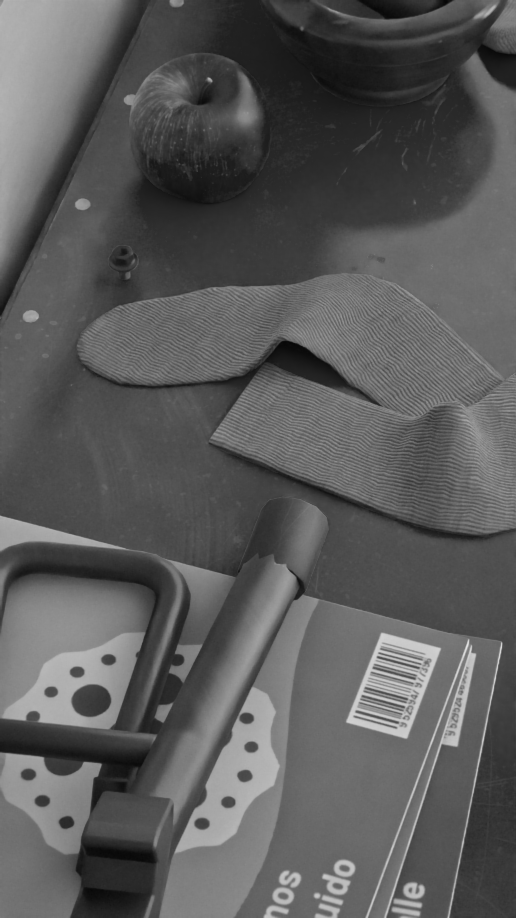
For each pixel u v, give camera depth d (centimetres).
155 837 103.6
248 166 140.3
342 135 145.8
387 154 144.8
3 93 136.9
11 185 141.9
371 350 135.4
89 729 114.7
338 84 144.3
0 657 122.7
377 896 115.1
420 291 138.5
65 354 136.2
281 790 118.0
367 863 115.6
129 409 133.8
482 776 120.0
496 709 122.2
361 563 127.6
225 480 130.9
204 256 140.3
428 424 130.2
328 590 126.6
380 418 132.6
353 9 148.4
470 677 122.8
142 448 132.2
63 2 143.7
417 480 129.3
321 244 140.7
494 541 128.3
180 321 136.8
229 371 134.7
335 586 126.7
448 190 143.0
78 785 118.3
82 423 133.3
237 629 118.4
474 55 149.6
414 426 131.3
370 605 126.0
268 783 118.2
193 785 111.3
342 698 121.0
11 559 124.0
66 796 118.0
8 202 142.0
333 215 142.0
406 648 122.7
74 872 115.6
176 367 135.0
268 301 137.6
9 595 124.9
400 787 118.0
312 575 127.2
